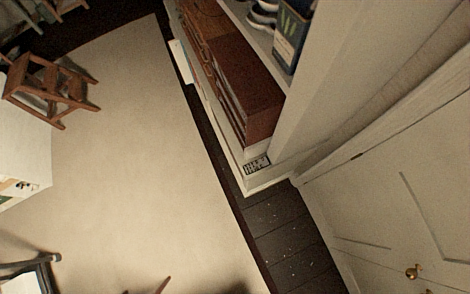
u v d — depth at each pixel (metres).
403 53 0.260
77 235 1.189
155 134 1.464
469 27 0.174
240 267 1.128
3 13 1.854
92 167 1.379
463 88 0.213
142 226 1.223
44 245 1.149
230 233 1.206
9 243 1.133
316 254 1.144
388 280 0.589
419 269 0.415
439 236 0.350
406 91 0.327
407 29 0.193
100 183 1.332
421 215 0.384
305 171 0.988
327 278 1.084
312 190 1.048
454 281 0.308
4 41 1.890
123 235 1.199
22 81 0.961
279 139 0.488
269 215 1.245
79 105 1.389
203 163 1.375
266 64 0.382
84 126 1.515
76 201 1.281
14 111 1.124
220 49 0.471
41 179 1.225
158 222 1.234
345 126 0.573
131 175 1.352
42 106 1.474
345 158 0.619
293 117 0.358
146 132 1.473
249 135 0.501
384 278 0.613
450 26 0.199
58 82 1.735
